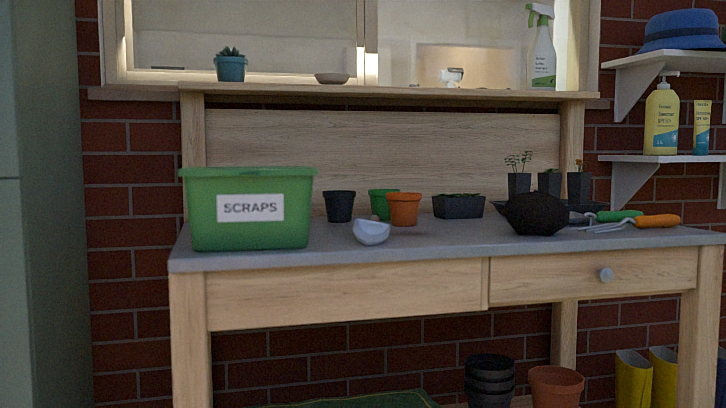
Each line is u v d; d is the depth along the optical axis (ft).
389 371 5.861
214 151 5.098
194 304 3.354
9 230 3.341
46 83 3.901
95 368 5.150
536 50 5.542
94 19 4.885
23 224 3.375
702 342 4.307
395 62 17.909
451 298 3.803
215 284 3.412
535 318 6.227
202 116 4.926
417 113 5.533
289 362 5.591
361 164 5.442
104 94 4.884
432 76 26.697
